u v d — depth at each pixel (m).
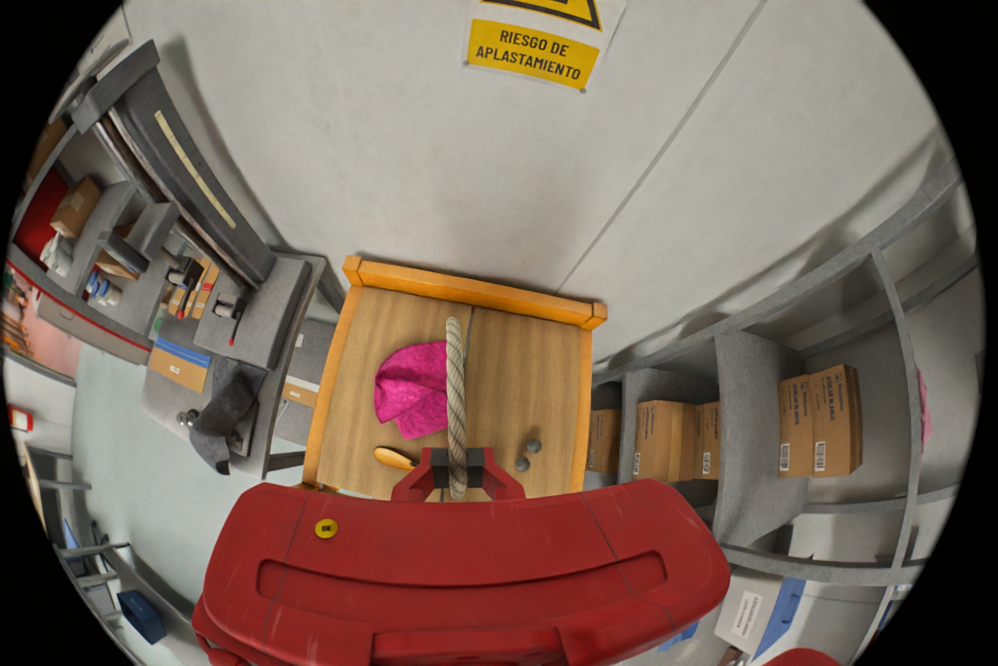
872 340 0.333
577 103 0.270
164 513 0.727
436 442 0.555
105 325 0.276
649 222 0.432
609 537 0.084
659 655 0.322
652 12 0.139
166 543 0.641
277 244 0.633
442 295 0.660
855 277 0.328
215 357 0.512
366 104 0.289
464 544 0.082
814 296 0.458
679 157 0.300
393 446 0.537
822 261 0.349
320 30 0.175
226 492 0.946
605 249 0.525
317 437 0.528
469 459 0.139
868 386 0.328
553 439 0.595
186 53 0.113
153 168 0.187
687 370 1.192
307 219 0.532
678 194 0.360
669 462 0.728
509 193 0.433
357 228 0.558
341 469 0.499
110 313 0.400
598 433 1.082
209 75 0.172
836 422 0.314
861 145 0.113
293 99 0.263
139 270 0.206
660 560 0.071
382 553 0.074
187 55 0.117
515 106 0.288
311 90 0.256
